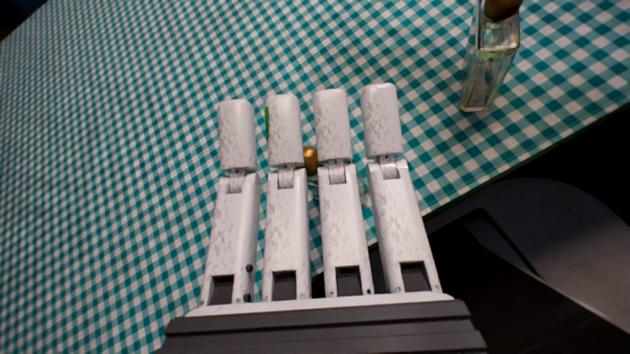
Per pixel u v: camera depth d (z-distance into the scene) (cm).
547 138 19.3
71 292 30.7
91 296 29.5
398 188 9.8
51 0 57.2
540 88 20.4
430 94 23.2
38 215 37.0
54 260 33.2
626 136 75.7
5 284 35.0
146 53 39.5
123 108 37.5
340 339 6.0
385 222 9.2
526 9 22.5
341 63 27.3
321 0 30.8
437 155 21.6
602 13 20.5
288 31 31.1
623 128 76.4
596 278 41.2
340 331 6.3
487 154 20.4
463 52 23.3
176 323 6.7
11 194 40.7
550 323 24.4
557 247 43.8
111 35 44.5
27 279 33.9
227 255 9.1
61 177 37.7
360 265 8.5
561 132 19.2
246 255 9.2
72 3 53.2
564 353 21.4
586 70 19.8
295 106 11.0
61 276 32.0
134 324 26.6
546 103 20.0
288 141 10.7
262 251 24.2
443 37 24.3
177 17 39.5
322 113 10.7
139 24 42.5
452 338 5.8
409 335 5.9
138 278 28.1
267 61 30.8
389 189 9.8
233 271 8.8
